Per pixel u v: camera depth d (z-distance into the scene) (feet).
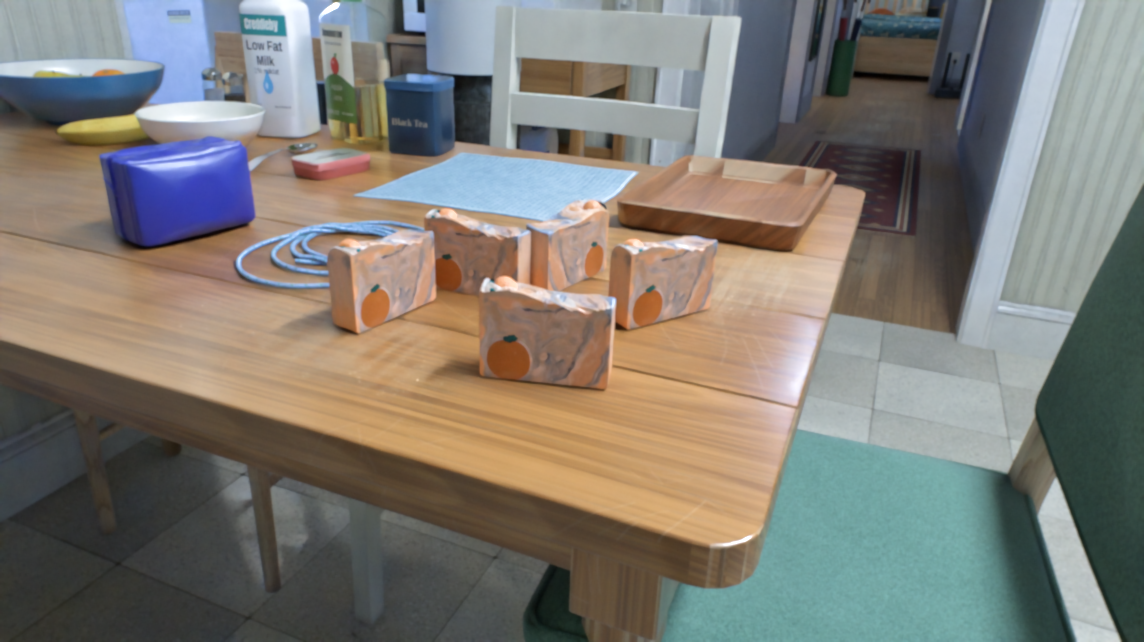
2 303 2.072
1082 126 6.820
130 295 2.143
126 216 2.449
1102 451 2.196
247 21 3.899
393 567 4.715
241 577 4.617
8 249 2.452
